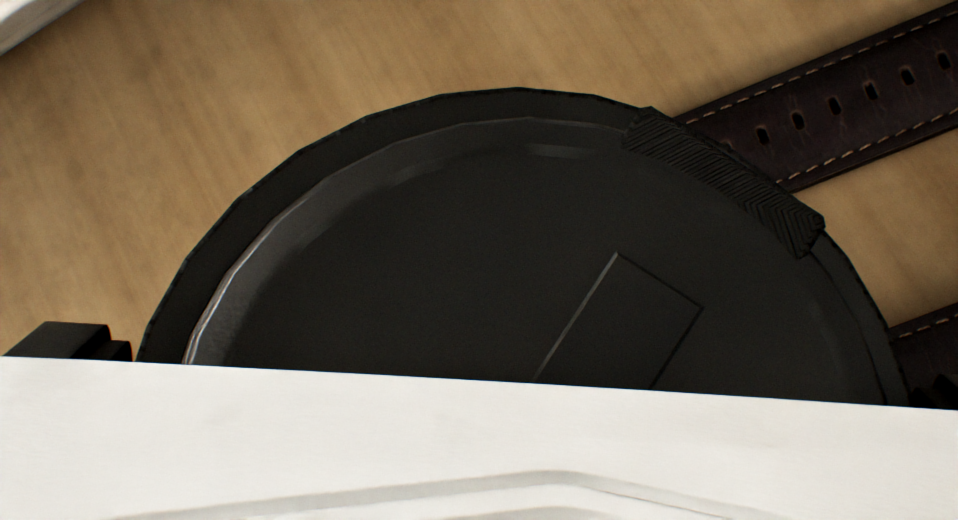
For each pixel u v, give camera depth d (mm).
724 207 147
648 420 89
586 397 93
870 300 160
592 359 144
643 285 145
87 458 77
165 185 310
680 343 145
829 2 285
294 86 309
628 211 146
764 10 288
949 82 272
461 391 93
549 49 297
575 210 146
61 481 74
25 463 76
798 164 276
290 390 91
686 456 82
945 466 84
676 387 144
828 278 148
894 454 85
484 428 85
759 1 289
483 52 300
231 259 157
